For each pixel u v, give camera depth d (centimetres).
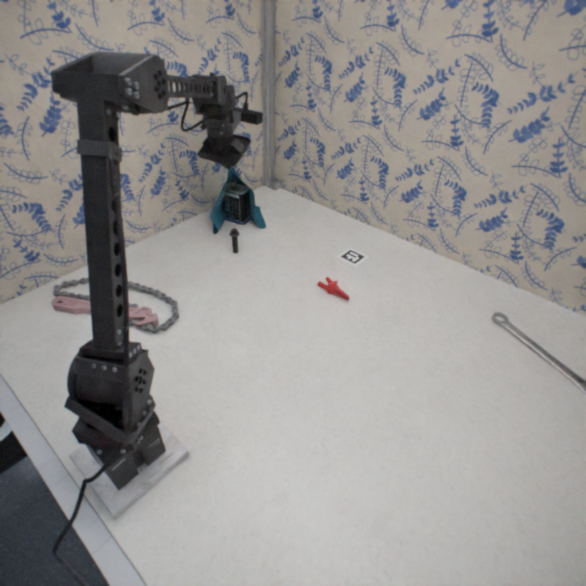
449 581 51.2
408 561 52.8
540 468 63.0
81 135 44.9
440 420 69.3
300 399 72.3
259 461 63.2
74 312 88.0
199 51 99.9
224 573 51.5
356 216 122.6
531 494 59.9
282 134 127.4
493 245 97.7
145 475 59.6
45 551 129.7
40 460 63.0
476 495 59.6
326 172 122.6
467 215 98.7
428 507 58.1
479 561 53.0
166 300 90.6
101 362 50.6
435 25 84.3
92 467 60.3
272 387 74.2
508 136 84.6
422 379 76.2
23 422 68.0
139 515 56.7
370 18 92.5
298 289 96.5
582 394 74.1
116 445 54.6
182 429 67.2
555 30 72.1
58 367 76.9
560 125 77.8
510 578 51.7
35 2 72.2
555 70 74.5
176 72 97.8
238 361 78.9
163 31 91.1
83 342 82.0
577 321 89.5
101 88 43.3
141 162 101.6
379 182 111.5
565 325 88.4
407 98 95.3
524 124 81.7
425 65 89.2
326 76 107.2
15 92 75.6
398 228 114.3
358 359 79.8
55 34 76.3
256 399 72.1
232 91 94.3
